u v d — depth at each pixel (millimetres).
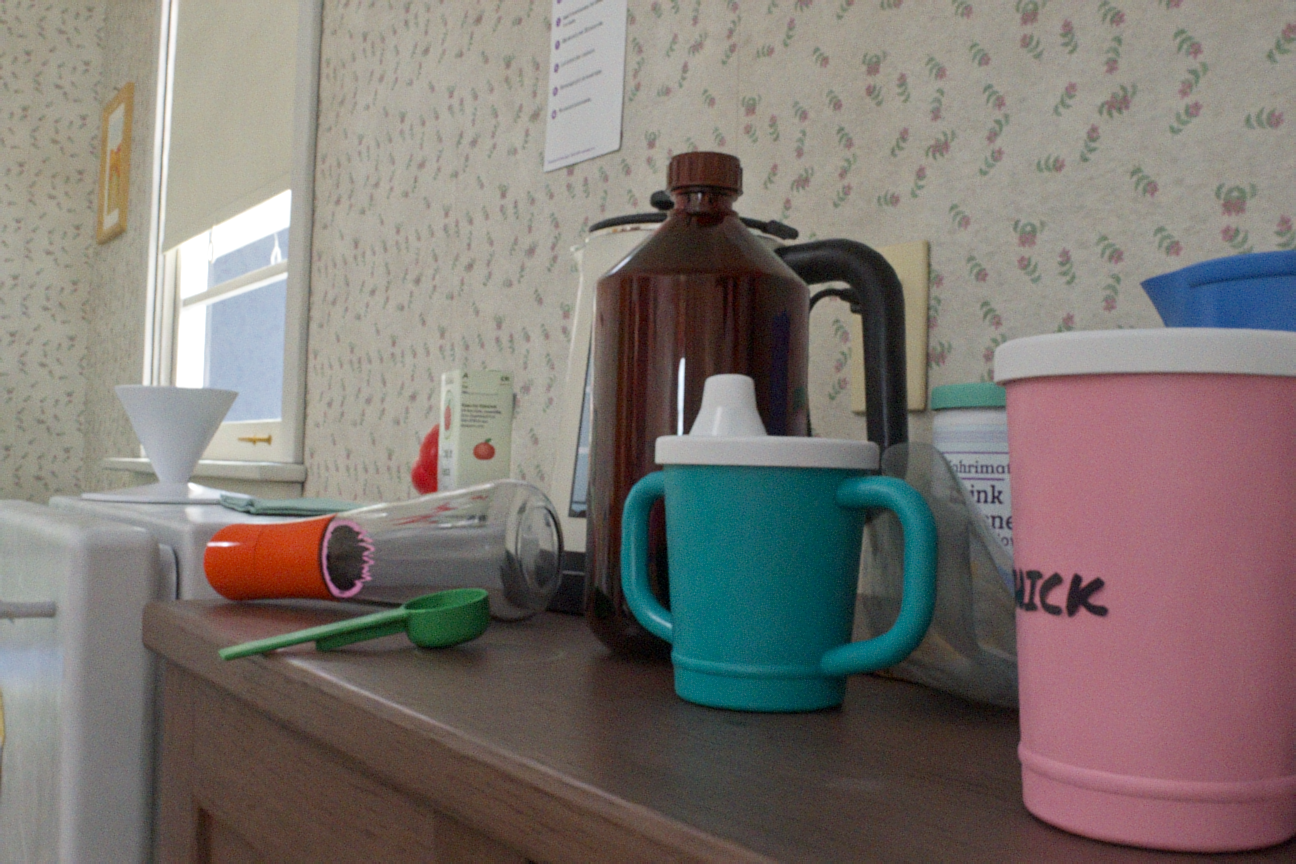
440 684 458
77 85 3240
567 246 1270
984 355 828
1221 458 263
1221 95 694
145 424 1086
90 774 723
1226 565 263
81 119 3245
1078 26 775
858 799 309
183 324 2637
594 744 365
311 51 1879
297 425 1864
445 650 544
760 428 427
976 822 290
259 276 2216
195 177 2456
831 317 950
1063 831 284
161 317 2661
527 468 1319
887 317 690
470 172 1456
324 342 1820
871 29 926
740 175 555
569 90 1278
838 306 944
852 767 344
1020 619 298
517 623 647
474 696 436
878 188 914
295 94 1923
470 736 372
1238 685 265
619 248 720
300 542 668
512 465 1345
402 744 402
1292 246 658
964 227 846
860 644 414
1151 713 267
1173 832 267
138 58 2915
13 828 862
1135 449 268
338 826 476
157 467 1104
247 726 570
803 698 421
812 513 418
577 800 316
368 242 1700
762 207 1021
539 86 1331
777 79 1012
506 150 1386
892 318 691
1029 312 799
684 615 433
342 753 445
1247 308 488
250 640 553
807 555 418
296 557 667
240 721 579
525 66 1359
